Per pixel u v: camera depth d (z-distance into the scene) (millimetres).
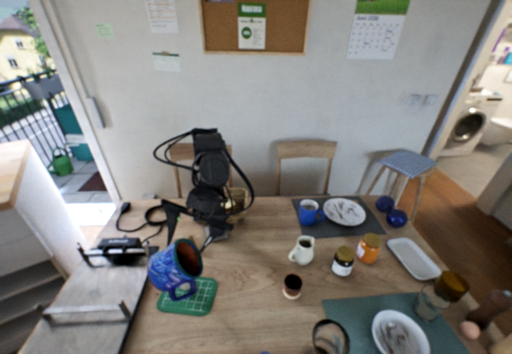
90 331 663
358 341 680
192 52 1358
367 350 661
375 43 1387
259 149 1741
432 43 1413
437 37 1397
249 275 850
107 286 775
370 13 1302
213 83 1461
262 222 1077
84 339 646
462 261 1836
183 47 1341
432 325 722
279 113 1596
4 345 1223
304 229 1043
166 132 1620
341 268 829
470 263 1822
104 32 1276
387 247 973
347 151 1799
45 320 680
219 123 1608
